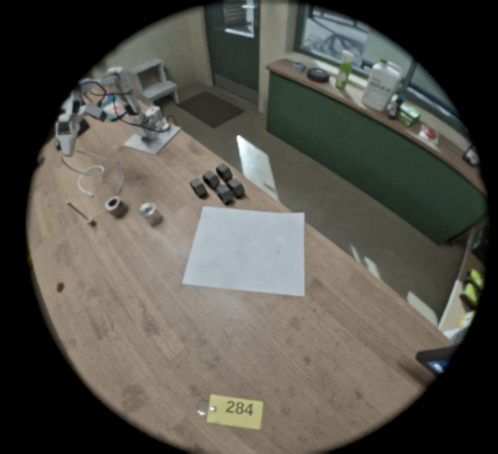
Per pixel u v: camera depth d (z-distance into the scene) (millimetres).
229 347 395
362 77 1453
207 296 443
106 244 497
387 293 449
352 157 1628
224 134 2124
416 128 1196
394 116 1196
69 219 532
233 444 309
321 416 334
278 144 2056
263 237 514
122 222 530
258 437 317
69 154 412
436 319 1248
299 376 370
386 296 446
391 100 1225
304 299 443
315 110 1581
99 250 489
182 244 502
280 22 1437
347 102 1326
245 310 430
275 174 1855
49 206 555
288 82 1571
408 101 1321
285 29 1462
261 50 1761
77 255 480
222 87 2589
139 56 1980
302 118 1724
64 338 380
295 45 1631
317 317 425
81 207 553
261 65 1885
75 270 460
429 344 391
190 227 526
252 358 386
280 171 1874
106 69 1805
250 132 2145
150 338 397
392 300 441
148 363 374
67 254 480
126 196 573
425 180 1298
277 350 393
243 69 2159
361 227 1598
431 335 400
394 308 432
